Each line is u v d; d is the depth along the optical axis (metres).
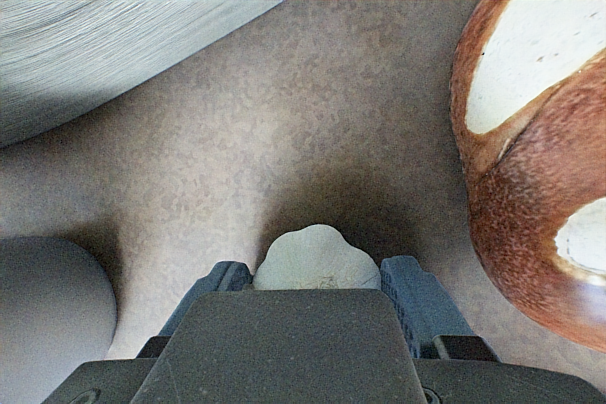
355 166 0.141
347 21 0.139
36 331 0.133
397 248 0.139
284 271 0.109
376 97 0.138
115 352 0.171
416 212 0.136
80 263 0.161
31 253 0.150
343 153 0.142
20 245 0.154
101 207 0.169
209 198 0.156
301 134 0.145
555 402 0.055
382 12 0.136
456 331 0.076
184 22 0.132
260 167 0.150
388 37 0.136
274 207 0.149
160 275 0.164
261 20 0.147
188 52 0.150
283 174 0.148
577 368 0.128
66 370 0.148
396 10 0.135
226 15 0.137
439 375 0.058
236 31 0.150
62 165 0.173
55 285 0.144
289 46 0.145
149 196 0.163
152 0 0.117
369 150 0.139
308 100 0.144
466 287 0.134
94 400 0.060
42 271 0.145
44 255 0.153
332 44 0.141
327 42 0.141
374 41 0.137
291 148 0.147
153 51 0.141
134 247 0.166
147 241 0.164
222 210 0.155
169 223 0.161
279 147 0.148
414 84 0.135
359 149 0.140
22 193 0.178
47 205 0.176
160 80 0.159
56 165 0.173
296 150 0.146
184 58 0.154
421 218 0.136
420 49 0.134
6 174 0.179
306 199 0.146
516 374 0.058
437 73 0.133
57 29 0.118
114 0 0.113
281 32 0.145
